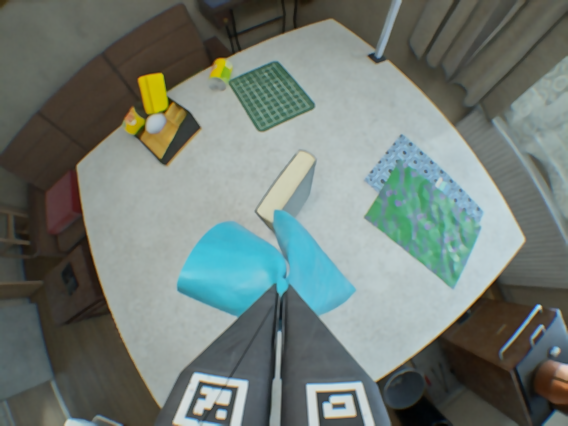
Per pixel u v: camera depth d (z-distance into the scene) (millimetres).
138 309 554
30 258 1678
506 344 594
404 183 560
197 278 130
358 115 622
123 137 703
